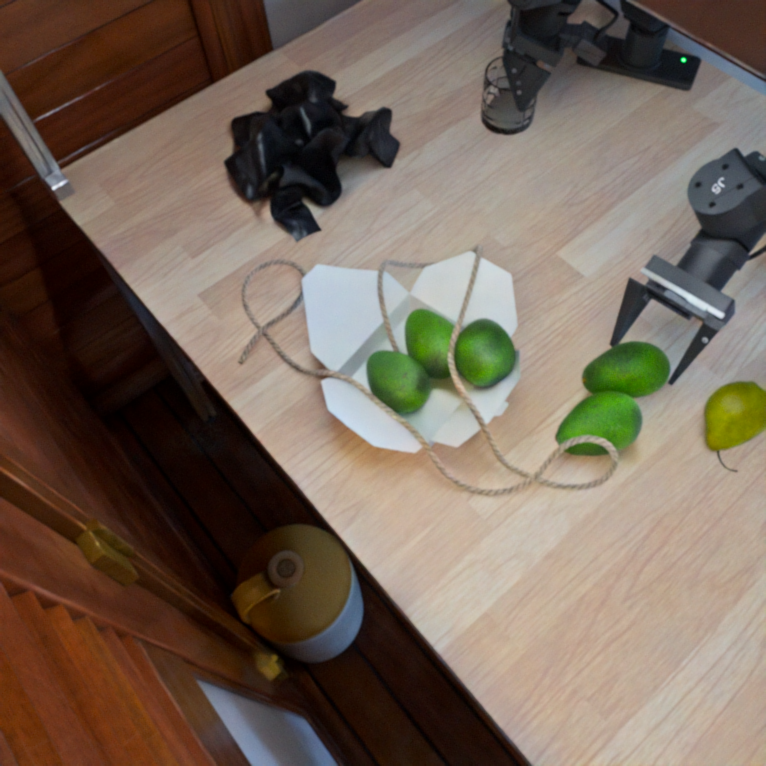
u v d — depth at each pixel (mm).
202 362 893
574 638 716
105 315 1539
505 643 716
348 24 1207
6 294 1330
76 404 1321
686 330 885
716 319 732
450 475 779
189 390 1607
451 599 740
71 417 1084
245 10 1286
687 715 678
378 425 784
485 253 957
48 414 868
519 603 735
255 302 935
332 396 796
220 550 1616
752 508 772
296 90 1039
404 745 1403
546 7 883
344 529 781
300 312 924
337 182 986
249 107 1118
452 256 957
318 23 1429
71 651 379
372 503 794
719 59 1128
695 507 776
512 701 690
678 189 997
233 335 911
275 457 826
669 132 1051
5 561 356
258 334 894
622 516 774
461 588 745
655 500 781
